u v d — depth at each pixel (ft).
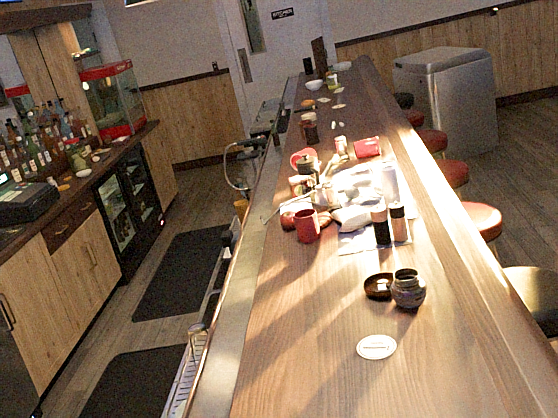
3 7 15.461
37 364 10.704
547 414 3.415
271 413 4.059
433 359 4.207
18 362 10.050
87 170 14.493
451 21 21.385
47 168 14.567
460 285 4.941
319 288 5.506
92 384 11.175
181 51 22.543
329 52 22.045
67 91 17.136
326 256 6.097
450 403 3.780
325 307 5.169
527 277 6.747
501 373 3.874
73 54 17.712
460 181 10.302
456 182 10.267
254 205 8.333
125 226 16.195
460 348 4.256
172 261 15.698
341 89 14.516
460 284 4.952
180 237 17.212
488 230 8.191
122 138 17.457
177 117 23.521
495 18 21.243
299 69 22.434
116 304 14.087
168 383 10.596
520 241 12.545
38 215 11.761
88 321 12.714
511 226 13.259
